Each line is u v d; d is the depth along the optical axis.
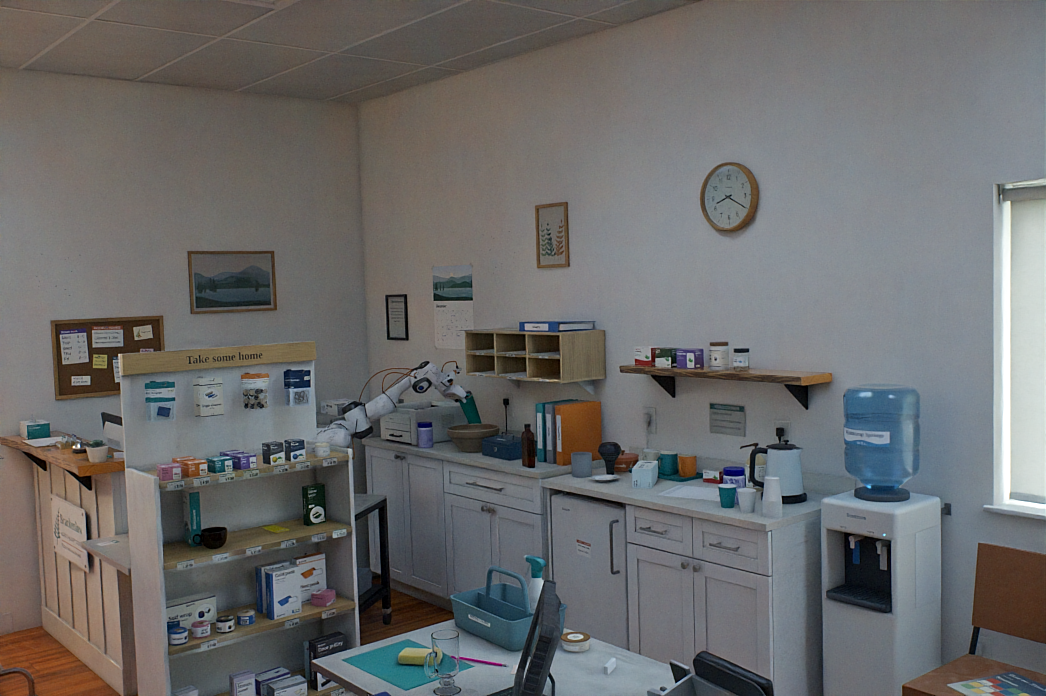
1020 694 3.177
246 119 6.258
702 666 2.394
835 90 4.013
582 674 2.742
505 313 5.701
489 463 5.110
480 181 5.796
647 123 4.788
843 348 4.062
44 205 5.526
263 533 4.111
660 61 4.700
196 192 6.069
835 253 4.061
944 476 3.771
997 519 3.628
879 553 3.642
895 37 3.804
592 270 5.140
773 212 4.276
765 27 4.245
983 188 3.588
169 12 4.427
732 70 4.390
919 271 3.793
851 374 4.042
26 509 5.515
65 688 4.674
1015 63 3.475
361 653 2.949
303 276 6.540
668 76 4.669
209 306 6.137
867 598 3.651
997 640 3.658
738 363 4.292
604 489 4.379
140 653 3.898
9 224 5.417
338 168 6.680
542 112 5.351
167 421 3.982
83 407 5.690
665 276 4.764
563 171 5.256
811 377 4.016
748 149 4.353
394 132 6.441
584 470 4.648
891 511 3.543
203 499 4.086
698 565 3.961
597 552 4.414
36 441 5.129
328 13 4.523
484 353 5.381
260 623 3.975
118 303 5.796
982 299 3.617
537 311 5.488
